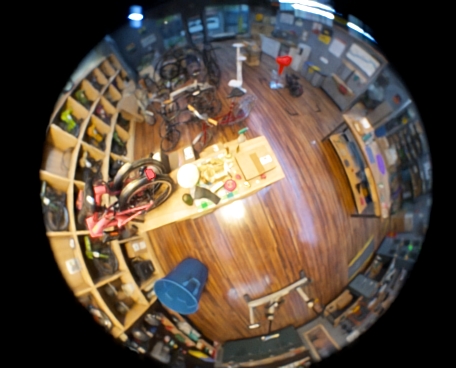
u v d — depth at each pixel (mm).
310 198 1758
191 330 897
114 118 1334
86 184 177
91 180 201
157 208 737
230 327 1209
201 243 1647
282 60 1556
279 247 1619
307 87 2357
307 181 1815
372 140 872
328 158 1898
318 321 930
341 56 921
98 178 1020
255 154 724
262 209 1742
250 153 726
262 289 1460
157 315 677
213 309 1352
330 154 1916
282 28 1471
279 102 2163
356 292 850
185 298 1018
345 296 1015
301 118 2078
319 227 1655
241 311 1342
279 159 1892
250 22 2358
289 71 2535
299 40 1529
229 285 1491
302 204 1743
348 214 1668
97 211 247
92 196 186
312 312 1195
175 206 741
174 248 1621
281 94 2228
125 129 1797
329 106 2220
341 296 1079
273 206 1748
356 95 1384
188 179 682
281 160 1888
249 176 698
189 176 685
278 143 1950
